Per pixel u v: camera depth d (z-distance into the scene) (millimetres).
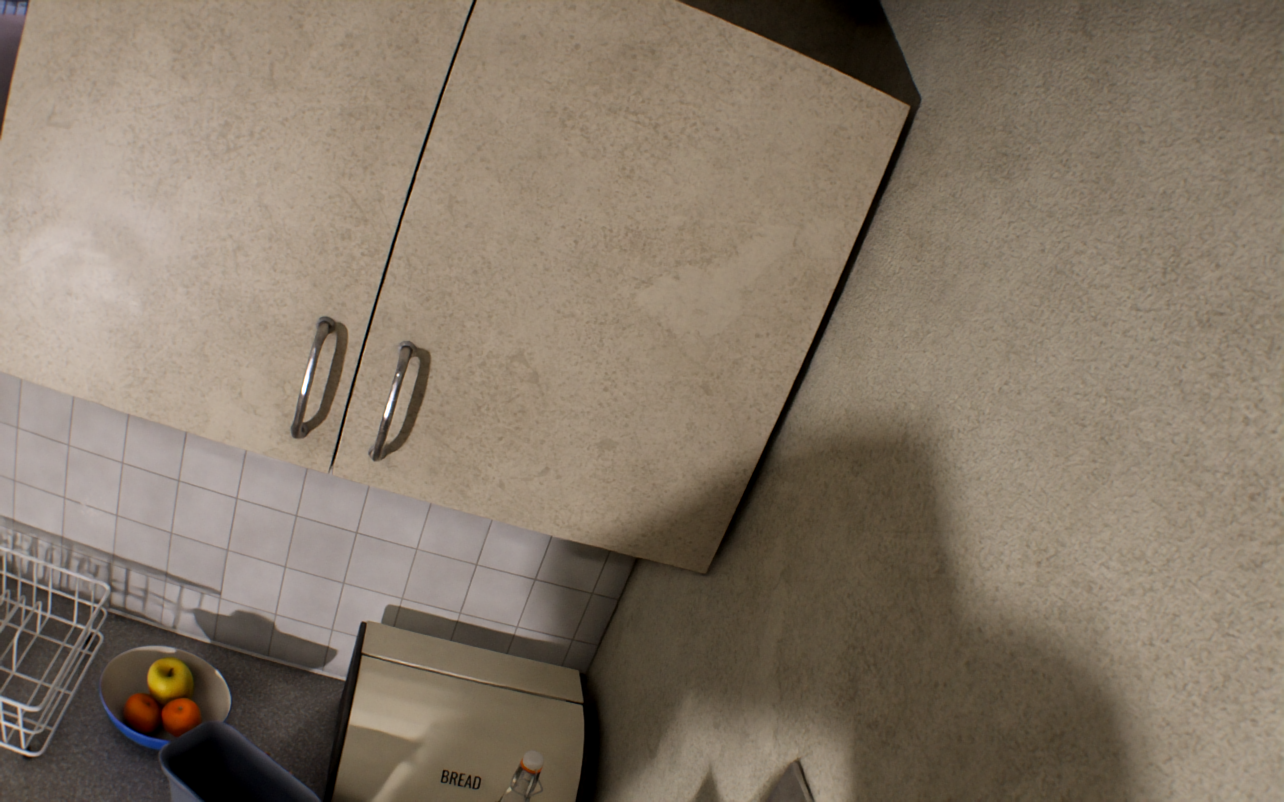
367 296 915
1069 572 553
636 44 851
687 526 1077
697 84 875
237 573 1359
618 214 918
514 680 1359
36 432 1215
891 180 962
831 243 961
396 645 1326
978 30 842
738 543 1096
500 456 1008
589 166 894
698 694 1073
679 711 1111
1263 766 357
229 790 1086
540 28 832
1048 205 676
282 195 860
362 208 878
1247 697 382
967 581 659
